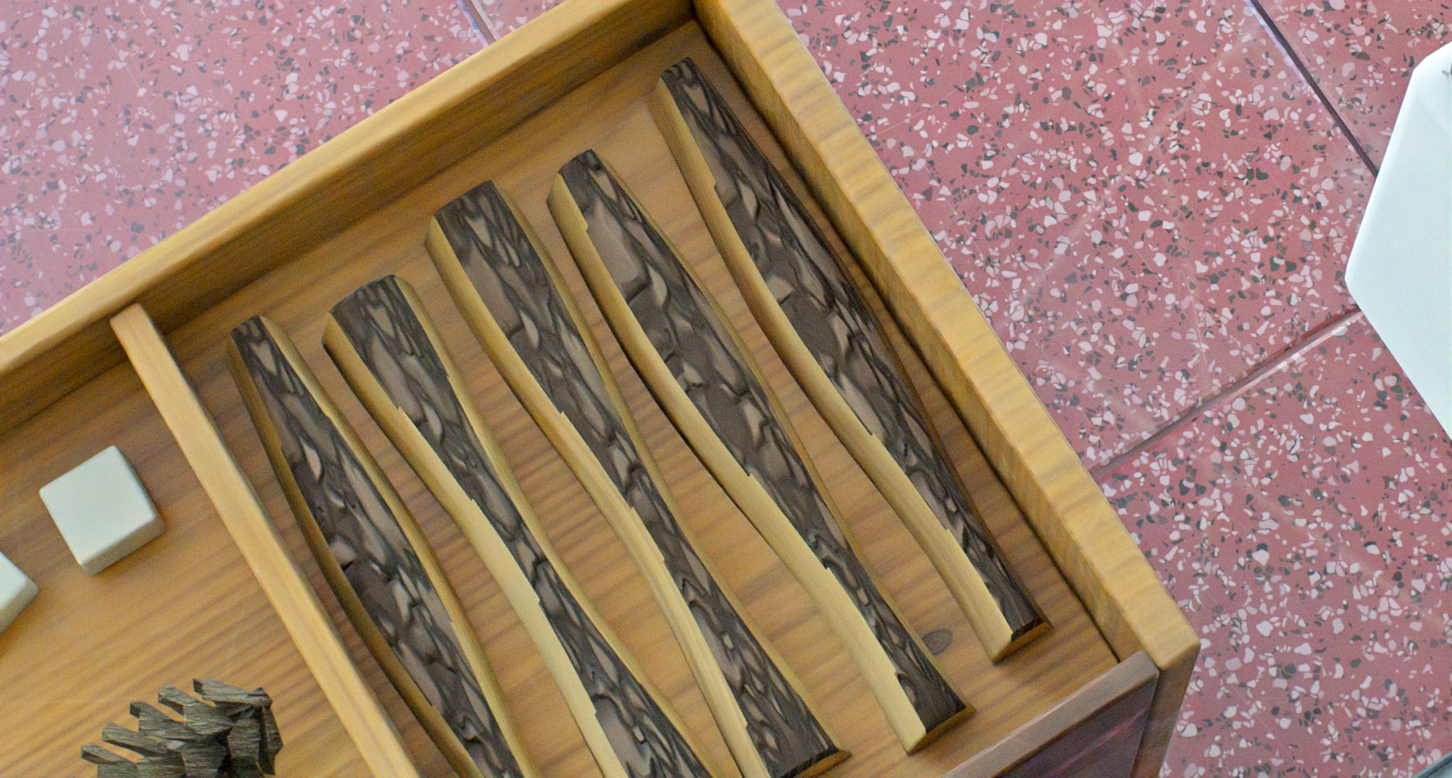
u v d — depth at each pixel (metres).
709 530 1.190
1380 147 1.660
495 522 1.160
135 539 1.172
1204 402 1.622
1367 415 1.620
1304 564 1.598
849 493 1.195
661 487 1.176
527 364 1.181
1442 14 1.682
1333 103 1.668
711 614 1.152
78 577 1.179
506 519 1.160
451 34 1.668
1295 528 1.603
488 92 1.191
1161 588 1.126
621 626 1.179
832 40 1.671
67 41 1.663
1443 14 1.682
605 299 1.204
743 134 1.204
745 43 1.182
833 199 1.193
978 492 1.196
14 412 1.183
